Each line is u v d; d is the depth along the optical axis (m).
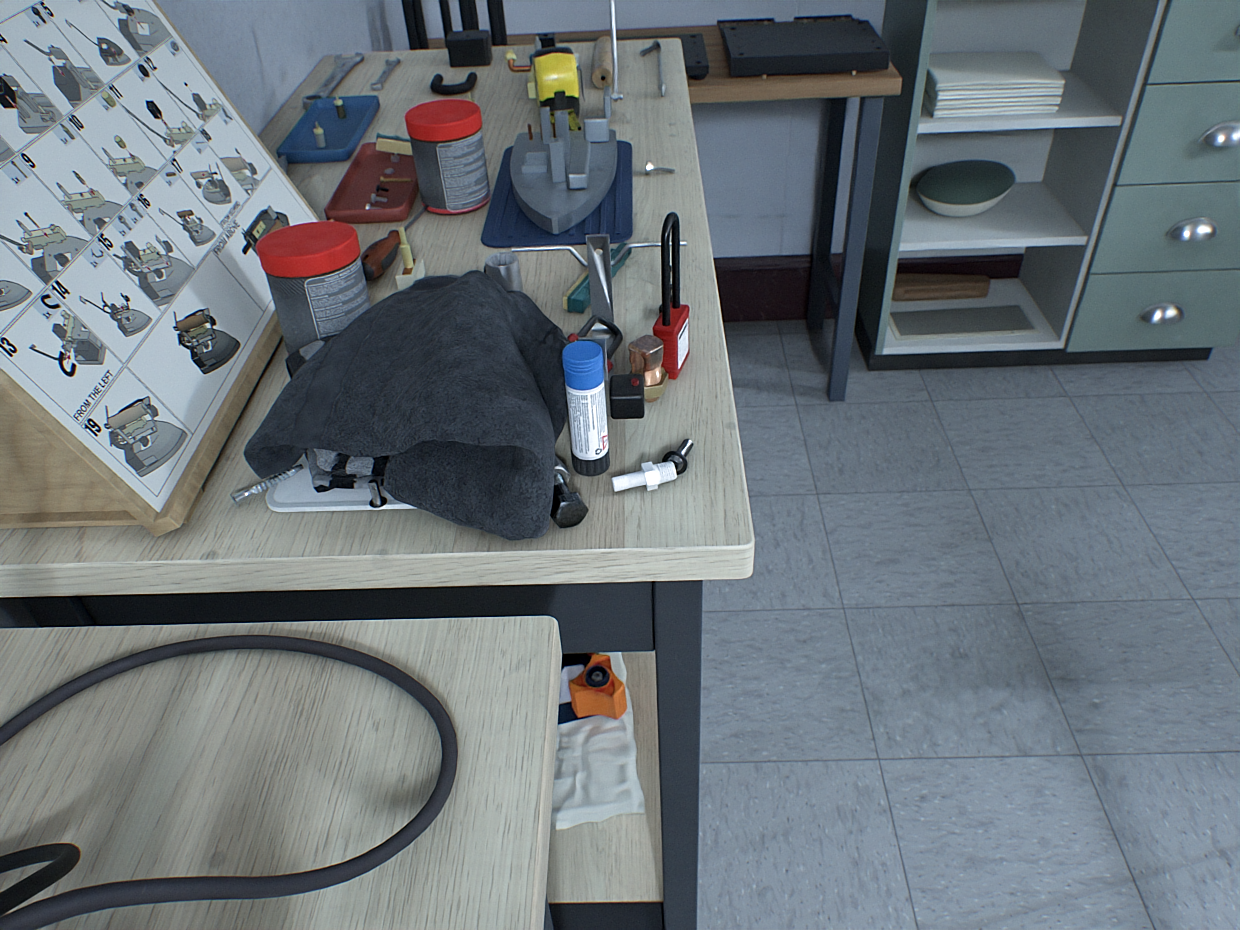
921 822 1.349
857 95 1.680
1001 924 1.234
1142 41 1.721
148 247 0.690
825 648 1.599
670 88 1.253
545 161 0.999
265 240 0.728
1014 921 1.236
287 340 0.749
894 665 1.565
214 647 0.535
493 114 1.207
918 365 2.213
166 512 0.606
